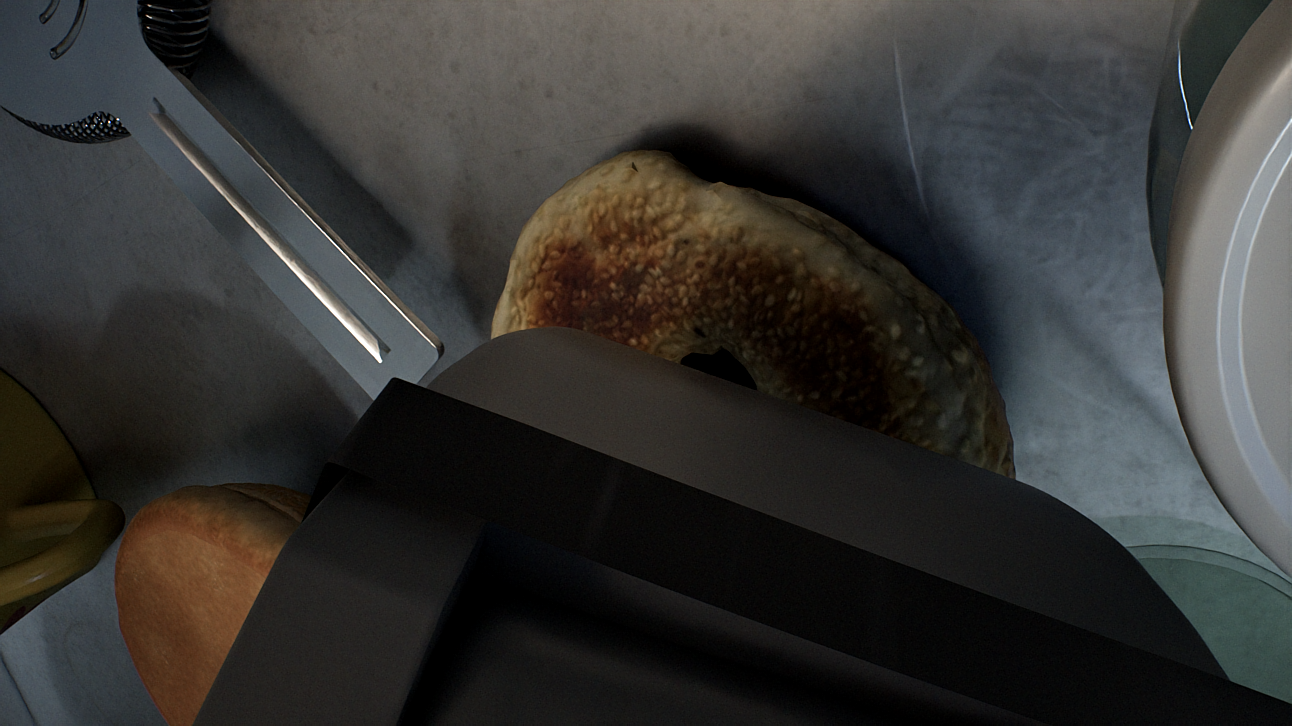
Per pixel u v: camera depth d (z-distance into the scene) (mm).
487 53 225
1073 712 84
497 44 223
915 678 83
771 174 211
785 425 132
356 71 240
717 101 209
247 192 241
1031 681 86
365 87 241
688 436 119
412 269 258
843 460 127
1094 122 182
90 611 402
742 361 205
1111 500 211
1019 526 125
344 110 246
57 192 302
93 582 390
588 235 207
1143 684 89
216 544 260
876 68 194
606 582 91
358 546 79
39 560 307
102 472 354
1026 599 107
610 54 214
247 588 260
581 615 91
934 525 118
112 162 286
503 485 87
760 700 85
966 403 190
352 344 248
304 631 73
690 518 90
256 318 288
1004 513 128
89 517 323
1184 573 211
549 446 93
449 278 255
